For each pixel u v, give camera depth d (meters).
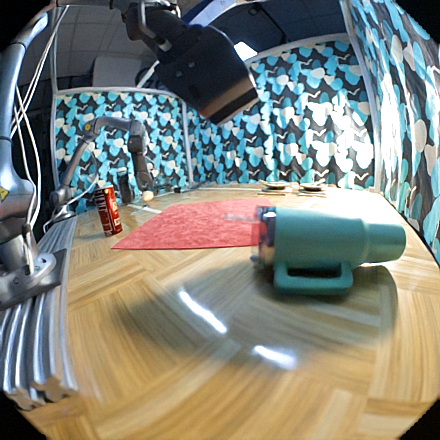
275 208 0.168
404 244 0.107
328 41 0.399
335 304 0.115
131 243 0.291
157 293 0.159
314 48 0.475
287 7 0.748
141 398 0.054
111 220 0.337
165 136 1.238
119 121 0.510
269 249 0.151
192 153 1.401
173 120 1.251
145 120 1.068
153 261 0.226
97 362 0.071
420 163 0.161
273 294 0.145
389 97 0.245
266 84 0.770
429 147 0.117
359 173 0.622
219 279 0.178
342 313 0.103
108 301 0.141
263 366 0.079
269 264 0.159
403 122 0.203
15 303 0.063
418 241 0.154
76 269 0.201
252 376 0.073
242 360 0.085
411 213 0.216
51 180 0.978
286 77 0.673
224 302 0.143
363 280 0.130
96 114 0.768
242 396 0.060
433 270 0.087
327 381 0.055
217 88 0.112
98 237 0.346
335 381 0.053
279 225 0.150
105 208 0.322
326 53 0.452
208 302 0.145
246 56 2.104
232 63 0.098
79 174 0.794
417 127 0.139
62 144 0.652
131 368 0.075
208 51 0.096
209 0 0.066
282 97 0.742
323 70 0.519
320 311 0.113
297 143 0.801
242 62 0.097
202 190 0.959
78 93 0.606
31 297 0.083
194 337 0.107
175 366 0.082
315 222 0.142
